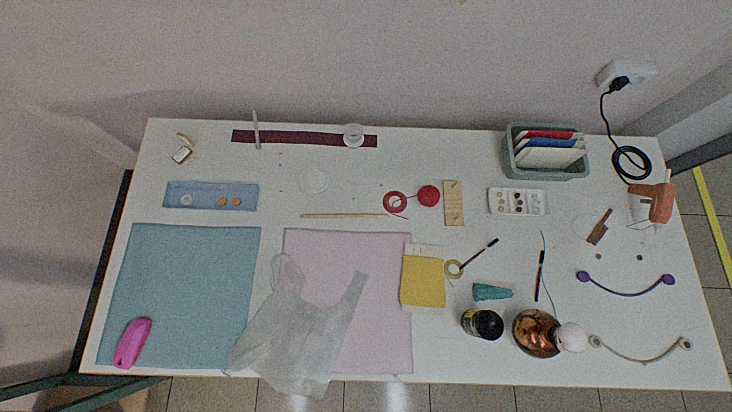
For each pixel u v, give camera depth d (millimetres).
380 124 1317
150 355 864
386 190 1032
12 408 1279
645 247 993
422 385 1623
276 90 1126
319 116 1274
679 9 781
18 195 1273
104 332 880
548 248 985
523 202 1026
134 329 851
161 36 910
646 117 1186
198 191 1012
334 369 864
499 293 910
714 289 1809
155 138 1072
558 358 888
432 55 948
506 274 957
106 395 1162
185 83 1105
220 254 954
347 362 870
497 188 1021
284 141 1078
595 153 1093
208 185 1014
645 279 962
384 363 867
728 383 878
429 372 869
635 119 1228
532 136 983
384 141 1088
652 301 942
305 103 1194
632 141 1111
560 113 1205
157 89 1141
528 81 1042
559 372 876
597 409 1607
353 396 1600
